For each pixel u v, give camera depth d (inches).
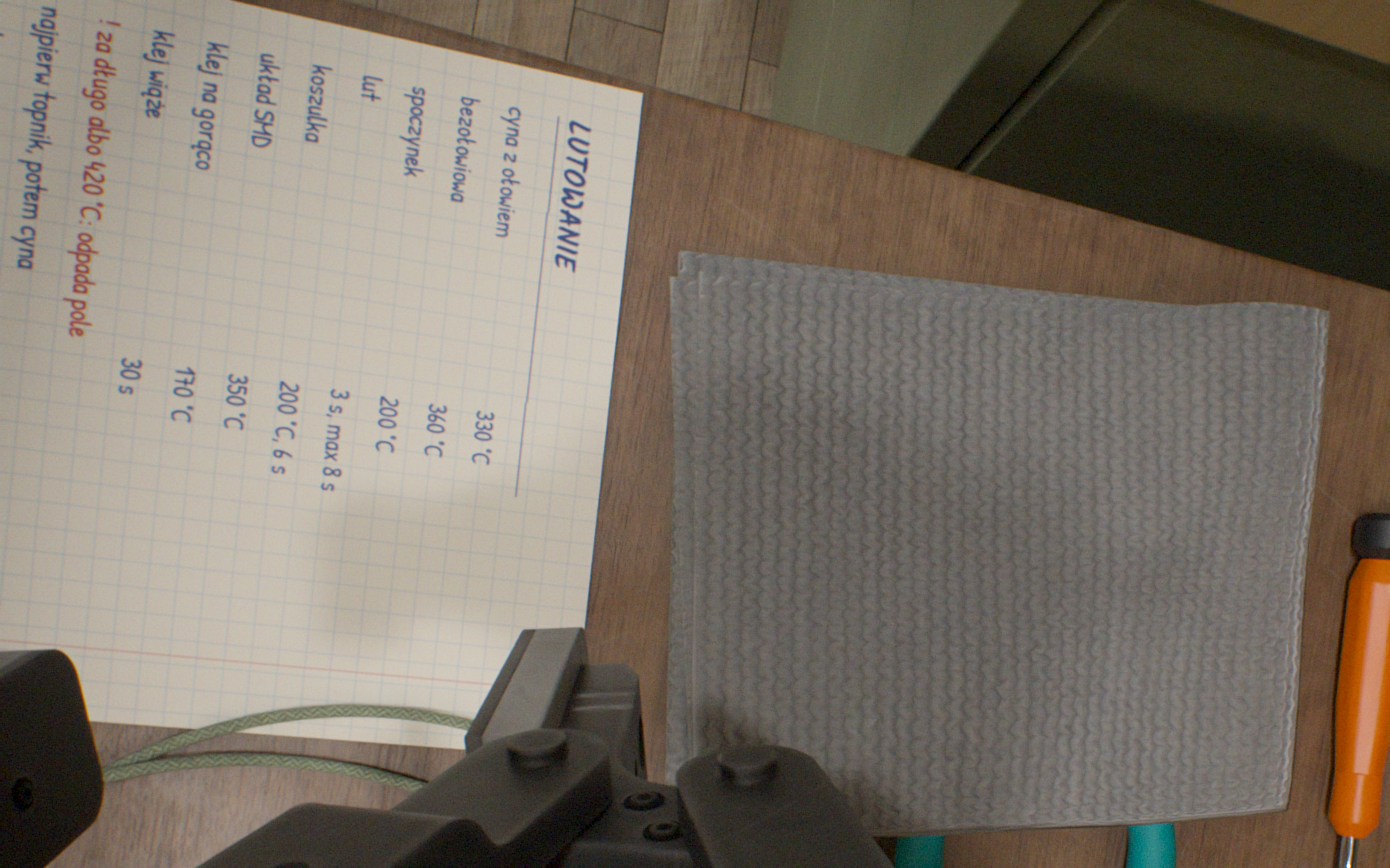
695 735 10.64
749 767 3.91
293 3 9.66
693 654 10.57
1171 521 11.23
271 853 3.07
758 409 10.62
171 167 9.45
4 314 9.21
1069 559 11.16
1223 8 10.30
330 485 9.90
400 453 10.03
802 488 10.76
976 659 10.87
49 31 9.18
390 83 9.84
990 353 11.16
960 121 14.36
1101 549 11.17
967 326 11.09
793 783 3.93
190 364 9.57
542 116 10.17
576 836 3.99
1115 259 11.70
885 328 10.88
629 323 10.51
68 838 5.38
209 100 9.50
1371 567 12.22
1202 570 11.34
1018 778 11.02
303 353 9.79
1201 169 14.32
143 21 9.34
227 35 9.50
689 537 10.56
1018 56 12.56
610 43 38.45
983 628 10.95
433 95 9.93
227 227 9.58
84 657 9.49
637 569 10.65
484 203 10.09
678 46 39.02
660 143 10.49
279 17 9.60
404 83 9.87
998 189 11.34
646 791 4.30
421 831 3.18
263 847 3.10
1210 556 11.35
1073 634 11.06
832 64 24.48
